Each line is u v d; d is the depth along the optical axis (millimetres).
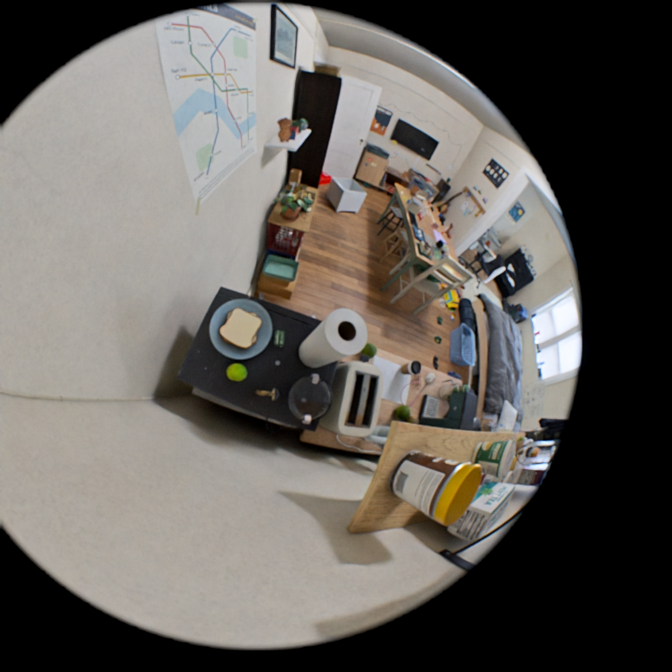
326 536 151
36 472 61
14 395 119
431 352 1630
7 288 101
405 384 700
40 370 183
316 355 416
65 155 99
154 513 129
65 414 204
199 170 432
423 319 1764
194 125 298
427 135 1168
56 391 222
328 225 2193
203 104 262
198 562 78
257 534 148
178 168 356
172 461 279
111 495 119
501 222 1285
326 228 2171
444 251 1169
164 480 209
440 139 1073
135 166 241
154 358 588
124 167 220
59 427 162
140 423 374
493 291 1995
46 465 83
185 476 247
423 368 720
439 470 112
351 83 854
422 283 1401
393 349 1657
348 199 2053
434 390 679
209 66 153
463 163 1105
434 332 1709
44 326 186
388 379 712
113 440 239
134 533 83
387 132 1637
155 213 369
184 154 341
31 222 107
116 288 346
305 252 2027
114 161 191
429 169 1788
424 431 201
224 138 439
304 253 2022
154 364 597
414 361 631
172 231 463
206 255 721
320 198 2406
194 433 481
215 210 638
